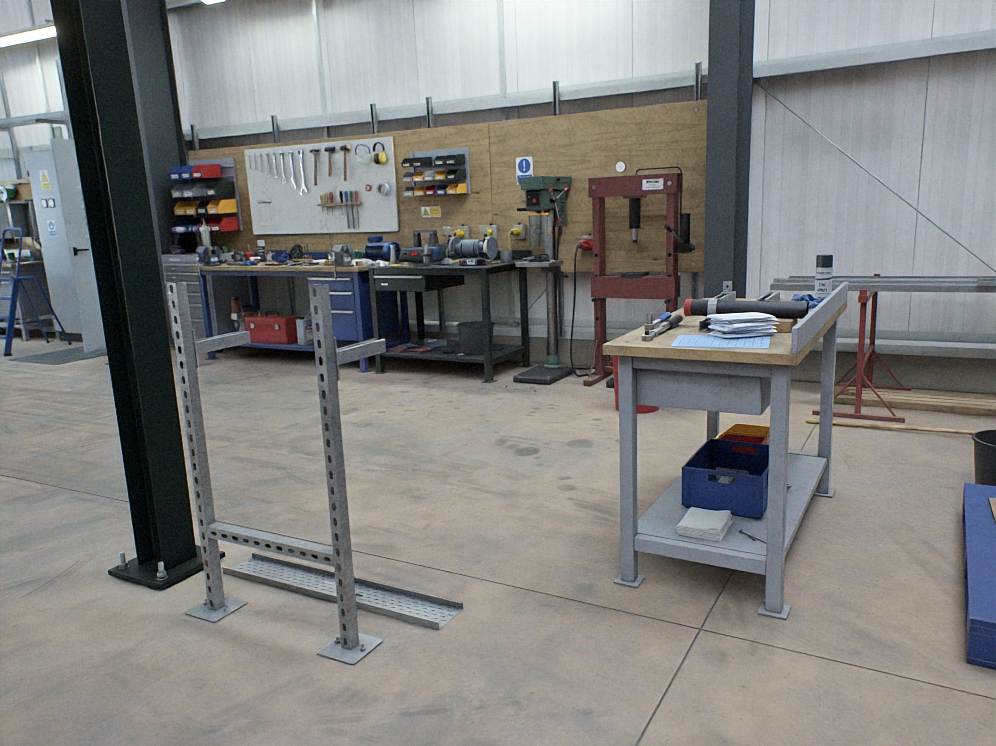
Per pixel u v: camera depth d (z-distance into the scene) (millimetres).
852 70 5380
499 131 6453
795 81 5559
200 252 7270
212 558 2729
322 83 7390
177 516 3055
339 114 7508
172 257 7968
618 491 3732
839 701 2150
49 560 3258
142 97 7952
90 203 2822
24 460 4641
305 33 7514
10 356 8280
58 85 9380
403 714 2163
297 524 3503
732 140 5208
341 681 2326
